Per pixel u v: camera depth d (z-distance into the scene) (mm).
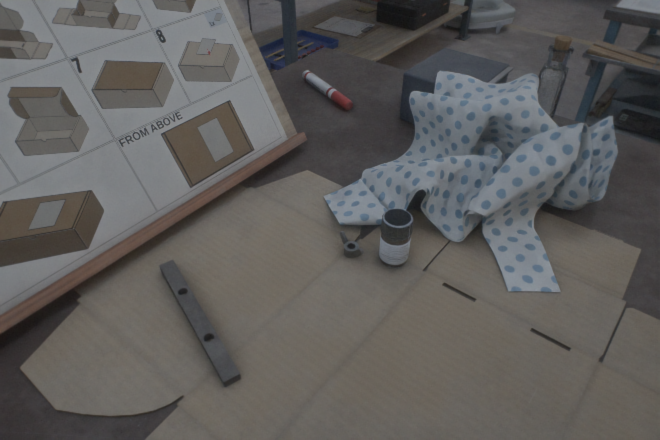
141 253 525
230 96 608
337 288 483
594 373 409
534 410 384
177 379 409
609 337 435
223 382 398
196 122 576
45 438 375
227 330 446
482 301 469
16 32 456
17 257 452
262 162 620
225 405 391
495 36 3179
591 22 3354
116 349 432
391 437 369
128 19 526
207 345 425
